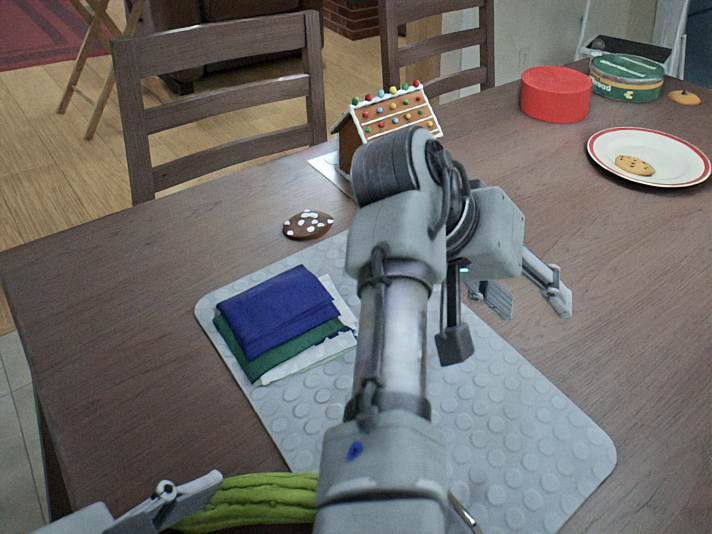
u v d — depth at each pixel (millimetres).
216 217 1092
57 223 2354
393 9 1683
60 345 848
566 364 836
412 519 356
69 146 2850
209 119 3122
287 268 974
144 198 1346
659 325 910
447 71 2818
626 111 1565
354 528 353
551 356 846
